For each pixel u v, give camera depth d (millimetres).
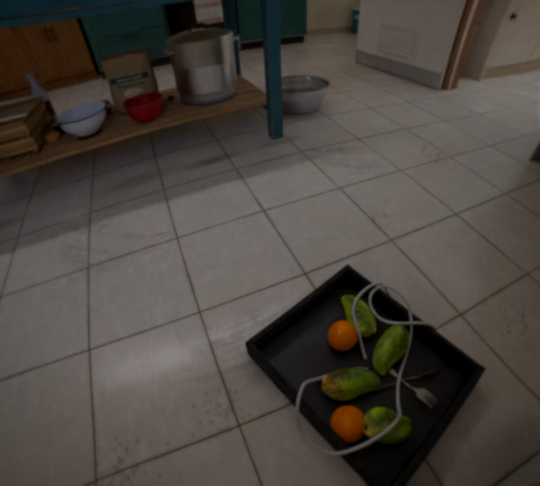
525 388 679
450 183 1309
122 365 792
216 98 1539
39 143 1335
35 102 1401
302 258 1039
